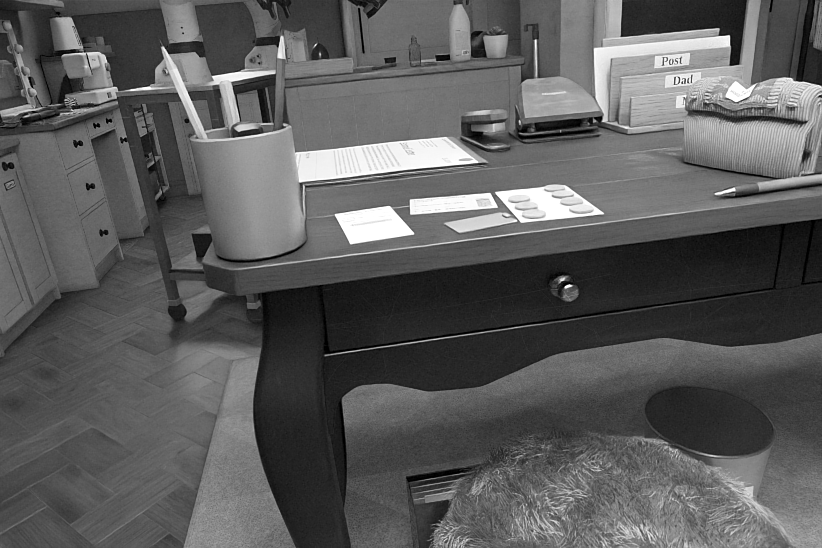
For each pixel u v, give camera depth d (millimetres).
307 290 539
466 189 654
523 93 892
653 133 862
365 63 3484
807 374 1683
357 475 1450
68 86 3926
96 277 2793
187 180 4410
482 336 593
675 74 879
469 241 501
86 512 1419
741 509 728
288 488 585
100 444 1665
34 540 1349
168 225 3729
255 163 463
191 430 1691
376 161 801
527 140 869
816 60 3833
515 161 765
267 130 523
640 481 777
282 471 575
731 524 700
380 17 3414
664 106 860
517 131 896
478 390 1745
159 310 2502
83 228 2723
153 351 2160
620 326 613
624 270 589
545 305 590
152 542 1314
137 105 4070
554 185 623
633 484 773
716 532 695
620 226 516
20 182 2474
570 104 869
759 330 641
